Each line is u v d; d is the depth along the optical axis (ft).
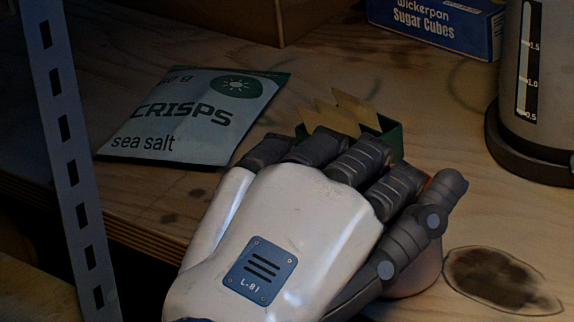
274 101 4.733
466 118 4.510
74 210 3.592
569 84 3.996
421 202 3.193
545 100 4.052
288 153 3.169
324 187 3.066
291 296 2.958
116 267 6.410
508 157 4.188
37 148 4.625
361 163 3.183
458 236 3.957
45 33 3.365
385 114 4.584
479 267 3.819
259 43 5.116
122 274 6.453
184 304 2.952
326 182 3.074
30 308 3.821
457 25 4.820
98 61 5.126
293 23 5.057
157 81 4.943
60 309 3.804
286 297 2.955
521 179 4.173
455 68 4.805
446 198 3.192
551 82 4.019
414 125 4.506
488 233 3.954
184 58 5.075
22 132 4.729
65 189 3.549
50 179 4.447
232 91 4.538
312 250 2.999
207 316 2.924
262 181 3.085
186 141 4.360
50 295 3.864
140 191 4.332
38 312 3.802
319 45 5.054
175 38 5.223
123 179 4.402
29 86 5.014
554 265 3.793
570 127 4.047
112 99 4.863
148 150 4.383
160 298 5.445
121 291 6.476
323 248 3.002
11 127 4.767
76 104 3.504
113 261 6.385
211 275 2.978
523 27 4.025
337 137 3.296
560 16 3.927
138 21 5.384
